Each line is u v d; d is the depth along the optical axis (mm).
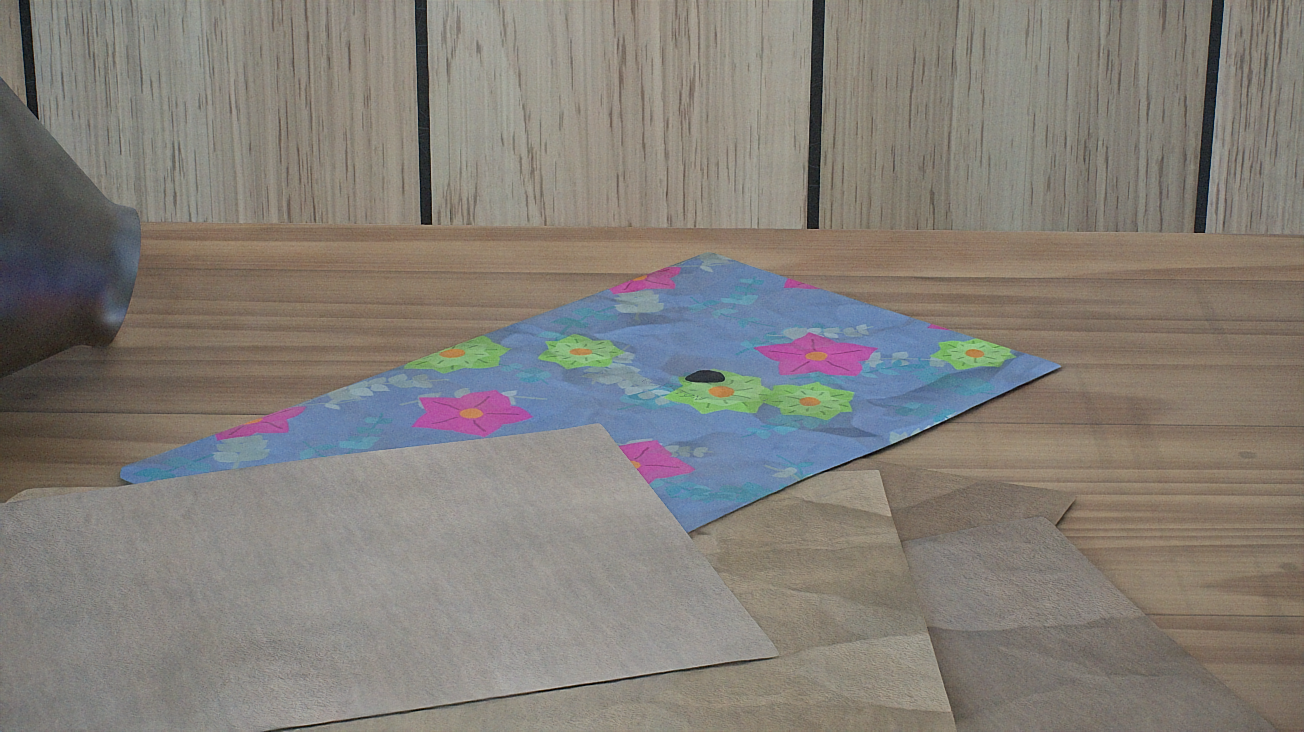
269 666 657
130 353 844
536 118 1009
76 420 798
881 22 995
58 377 826
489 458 765
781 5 993
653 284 895
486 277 904
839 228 1023
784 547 719
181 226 946
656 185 1018
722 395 814
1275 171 1013
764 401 810
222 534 722
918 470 767
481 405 803
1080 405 812
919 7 992
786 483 753
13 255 754
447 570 702
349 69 1004
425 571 701
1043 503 747
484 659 660
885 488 757
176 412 804
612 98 1006
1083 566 712
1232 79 1000
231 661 659
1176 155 1011
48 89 1008
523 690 647
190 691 646
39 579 702
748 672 658
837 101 1005
